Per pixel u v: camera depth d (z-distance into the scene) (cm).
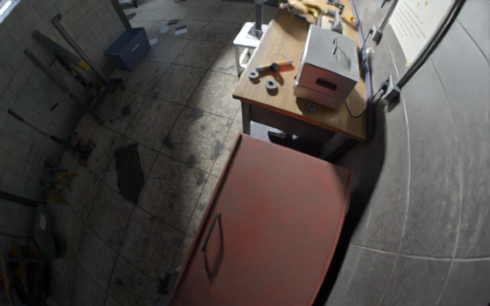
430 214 23.4
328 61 58.4
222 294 48.8
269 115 99.6
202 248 51.7
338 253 59.8
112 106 200.3
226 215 59.9
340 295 42.2
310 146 143.6
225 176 65.2
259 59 90.2
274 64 81.7
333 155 103.3
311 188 61.6
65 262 121.2
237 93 81.8
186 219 145.5
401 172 41.0
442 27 19.0
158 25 270.8
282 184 62.9
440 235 17.6
